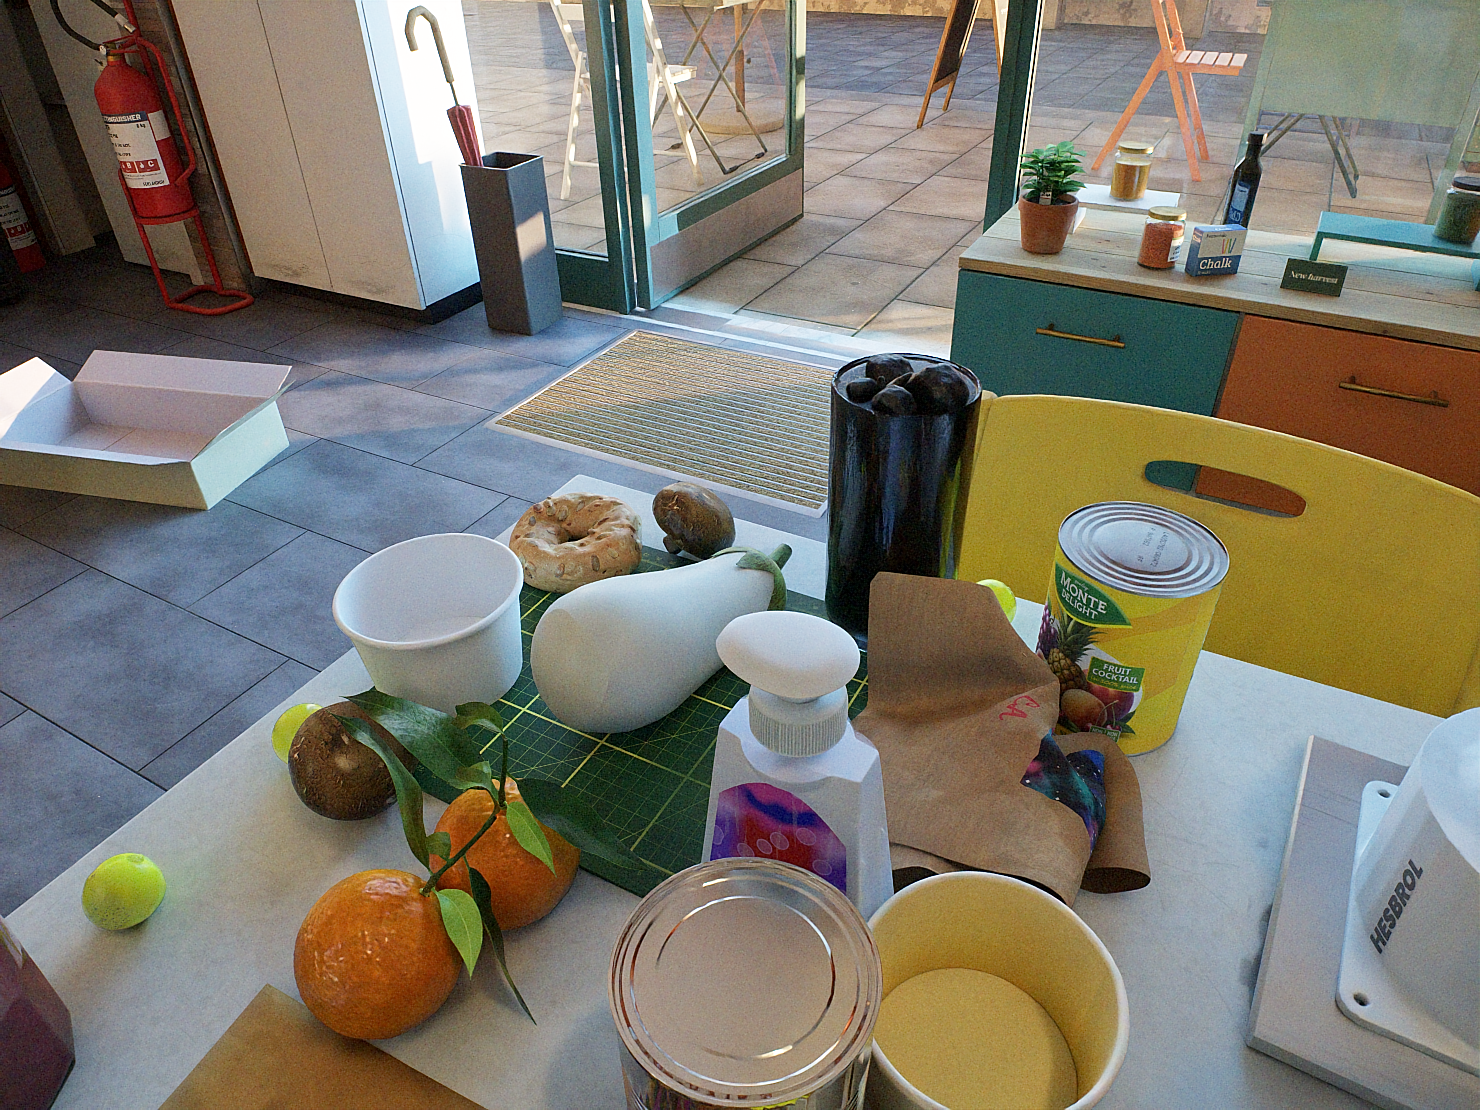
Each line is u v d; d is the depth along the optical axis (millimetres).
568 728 490
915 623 468
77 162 3696
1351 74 2811
